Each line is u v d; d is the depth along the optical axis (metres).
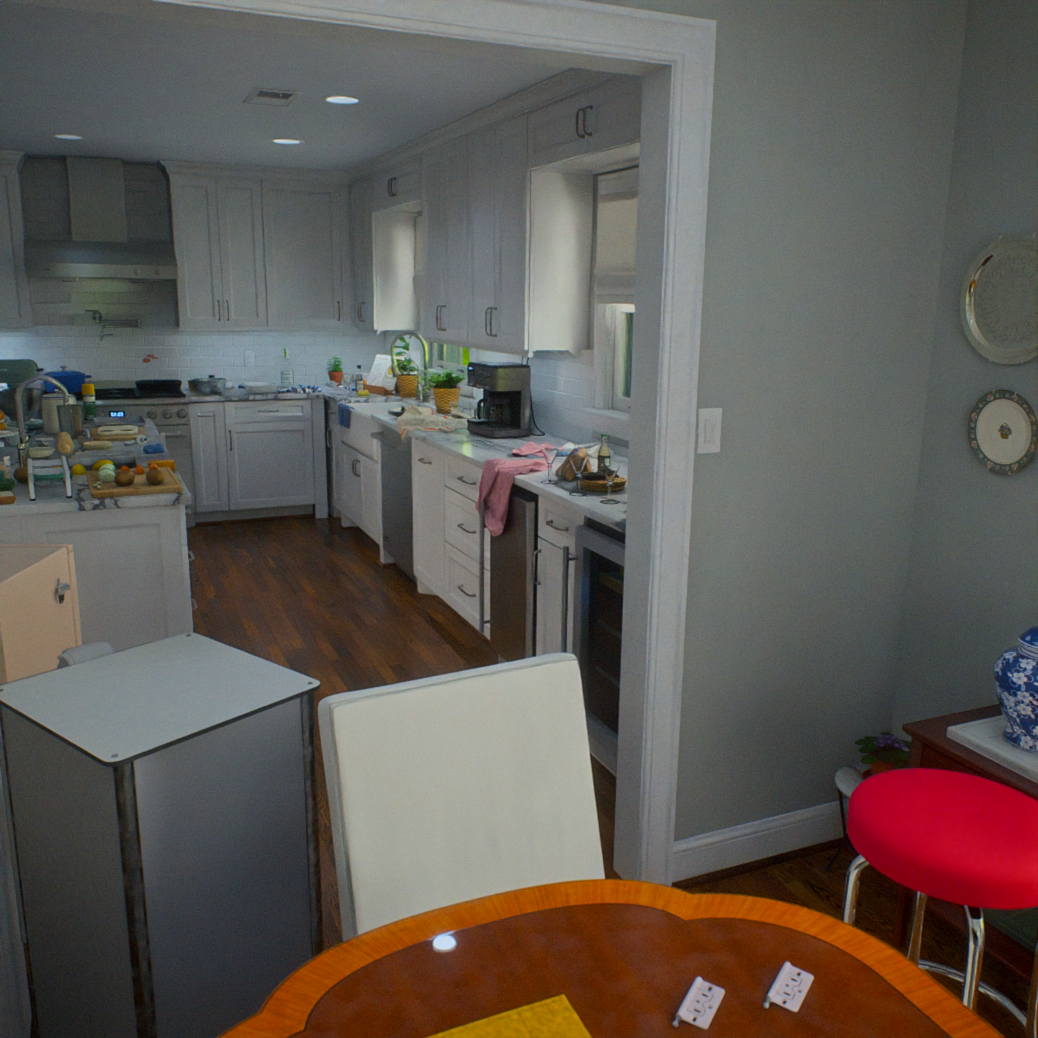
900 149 2.500
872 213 2.507
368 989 1.209
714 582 2.554
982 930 1.572
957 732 2.263
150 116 4.843
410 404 6.547
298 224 6.902
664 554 2.453
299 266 6.966
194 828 1.694
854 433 2.639
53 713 1.713
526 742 1.660
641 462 2.459
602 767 3.389
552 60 2.168
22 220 6.283
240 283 6.829
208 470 6.715
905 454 2.730
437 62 3.646
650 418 2.402
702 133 2.240
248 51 3.515
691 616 2.547
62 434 4.330
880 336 2.604
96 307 6.772
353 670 4.235
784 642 2.696
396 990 1.207
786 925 1.342
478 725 1.622
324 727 1.530
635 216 3.943
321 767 3.364
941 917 2.331
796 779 2.827
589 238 4.420
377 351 7.638
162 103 4.505
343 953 1.274
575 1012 1.169
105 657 1.978
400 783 1.552
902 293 2.603
